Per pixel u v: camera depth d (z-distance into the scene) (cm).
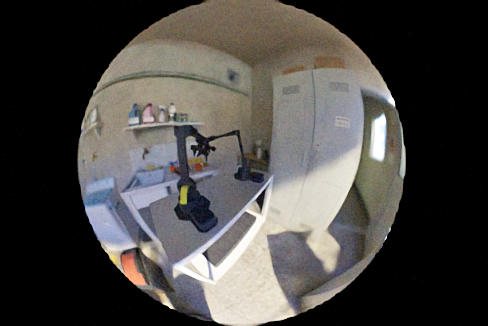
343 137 47.6
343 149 49.3
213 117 130.0
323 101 52.5
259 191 63.4
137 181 65.2
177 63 67.5
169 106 85.1
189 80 89.2
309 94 59.4
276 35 53.8
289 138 84.9
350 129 41.5
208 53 86.2
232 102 144.9
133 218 62.6
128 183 48.7
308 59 69.5
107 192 29.9
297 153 81.7
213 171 93.9
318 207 70.2
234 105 149.3
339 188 54.3
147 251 44.9
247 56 114.1
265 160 135.3
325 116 55.2
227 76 134.6
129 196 41.8
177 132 34.8
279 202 106.8
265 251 75.8
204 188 64.3
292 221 94.7
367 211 64.4
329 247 56.6
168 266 41.4
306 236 79.7
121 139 52.2
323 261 42.9
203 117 119.7
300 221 86.3
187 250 21.9
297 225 89.5
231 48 92.0
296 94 68.1
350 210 97.0
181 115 87.6
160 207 39.5
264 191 145.7
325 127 57.5
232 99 143.2
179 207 42.0
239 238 74.8
